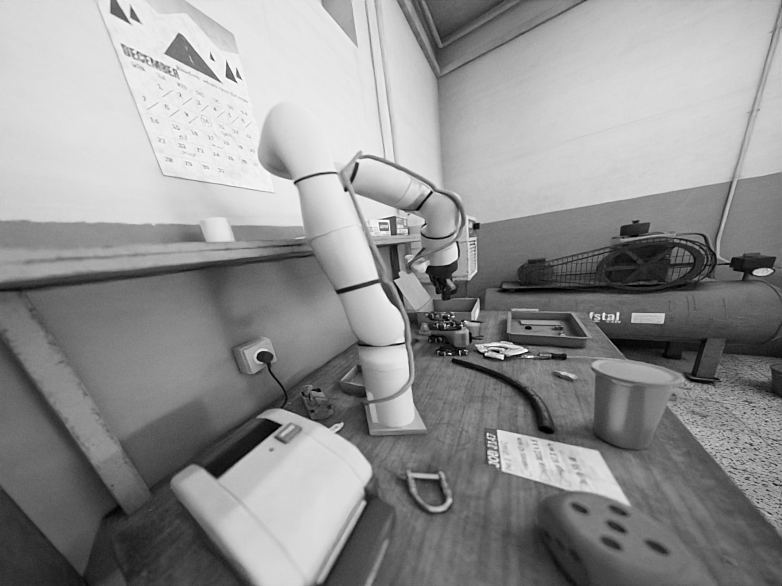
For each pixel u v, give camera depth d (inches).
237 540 9.23
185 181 19.80
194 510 10.82
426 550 11.82
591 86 63.74
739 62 51.93
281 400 26.74
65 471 14.76
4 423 12.94
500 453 16.37
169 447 19.27
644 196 65.44
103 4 15.60
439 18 68.99
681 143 59.38
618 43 59.21
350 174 16.90
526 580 10.32
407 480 15.07
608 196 68.99
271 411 16.96
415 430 18.94
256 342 23.83
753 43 50.42
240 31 23.42
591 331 32.55
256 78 24.97
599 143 66.43
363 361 18.81
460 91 78.36
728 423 46.30
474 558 11.27
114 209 16.32
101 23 15.63
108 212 16.08
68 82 14.53
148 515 15.66
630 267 58.84
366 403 19.60
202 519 10.34
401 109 56.38
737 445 41.92
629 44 58.43
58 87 14.22
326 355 35.41
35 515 13.86
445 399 22.90
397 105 54.45
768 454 39.74
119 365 16.70
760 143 53.87
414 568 11.22
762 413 47.38
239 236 23.79
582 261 76.90
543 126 71.06
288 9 28.22
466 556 11.38
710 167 58.37
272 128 13.34
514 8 66.14
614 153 65.63
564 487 13.68
